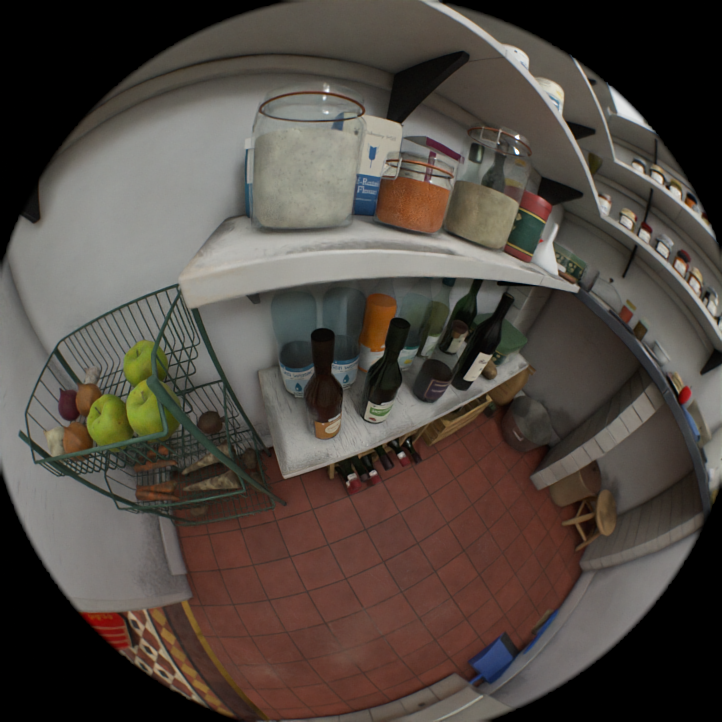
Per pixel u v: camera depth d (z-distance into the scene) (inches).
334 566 21.35
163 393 6.08
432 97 6.58
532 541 22.84
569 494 24.66
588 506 24.94
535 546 21.95
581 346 28.74
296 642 10.98
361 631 13.81
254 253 4.44
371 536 25.22
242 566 18.43
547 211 8.70
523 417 43.14
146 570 7.82
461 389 23.12
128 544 7.96
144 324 11.44
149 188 5.43
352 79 4.93
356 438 17.69
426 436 36.51
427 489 31.18
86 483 5.19
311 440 16.98
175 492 22.86
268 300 16.56
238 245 5.00
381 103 7.19
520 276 9.40
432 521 27.30
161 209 7.07
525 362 29.08
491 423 41.80
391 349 13.31
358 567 21.60
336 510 27.53
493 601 15.81
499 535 24.81
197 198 8.13
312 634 12.59
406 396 21.50
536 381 40.89
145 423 6.38
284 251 4.59
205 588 13.62
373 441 17.68
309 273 5.06
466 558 22.49
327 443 17.01
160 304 11.44
